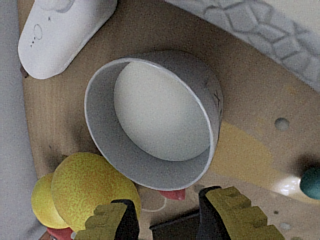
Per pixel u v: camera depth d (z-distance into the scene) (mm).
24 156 286
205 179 150
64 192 136
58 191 139
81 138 199
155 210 202
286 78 92
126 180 166
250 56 96
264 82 99
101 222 78
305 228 129
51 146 244
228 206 79
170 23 106
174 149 117
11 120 225
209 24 97
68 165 147
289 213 130
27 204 363
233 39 95
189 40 106
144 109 113
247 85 104
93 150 198
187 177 99
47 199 201
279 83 95
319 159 102
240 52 97
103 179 147
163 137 117
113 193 145
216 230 73
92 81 88
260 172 124
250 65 98
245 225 64
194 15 98
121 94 115
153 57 76
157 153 125
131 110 117
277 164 117
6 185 274
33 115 230
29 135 267
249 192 137
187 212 180
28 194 350
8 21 155
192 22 100
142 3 106
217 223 71
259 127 112
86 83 157
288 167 114
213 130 75
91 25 110
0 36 156
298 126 100
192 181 90
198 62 98
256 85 101
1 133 218
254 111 109
